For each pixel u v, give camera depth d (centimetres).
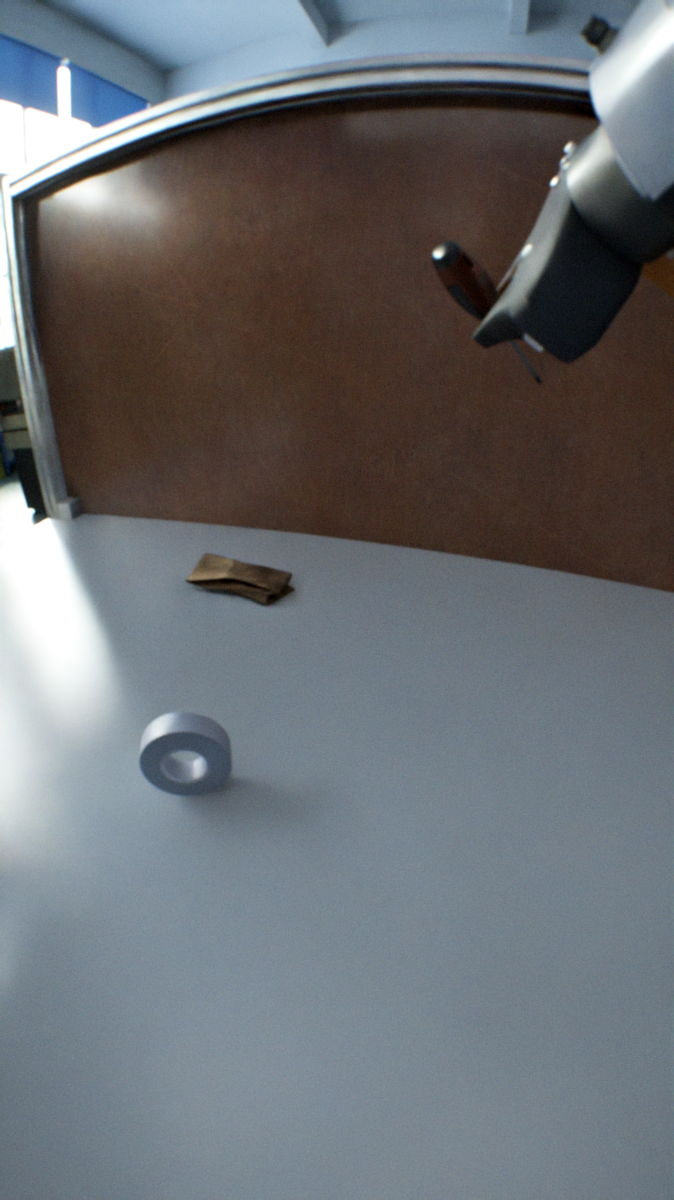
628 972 20.5
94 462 81.9
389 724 40.6
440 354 55.4
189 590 61.1
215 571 60.1
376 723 40.8
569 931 23.6
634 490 54.9
